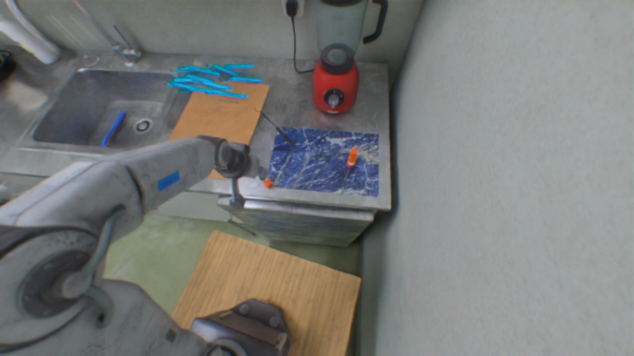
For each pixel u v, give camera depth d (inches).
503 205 12.07
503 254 11.77
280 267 27.96
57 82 36.16
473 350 13.36
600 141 7.94
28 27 24.49
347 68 26.12
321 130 30.62
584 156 8.40
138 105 42.44
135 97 41.99
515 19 12.41
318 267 27.80
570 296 8.44
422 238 21.76
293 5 26.71
